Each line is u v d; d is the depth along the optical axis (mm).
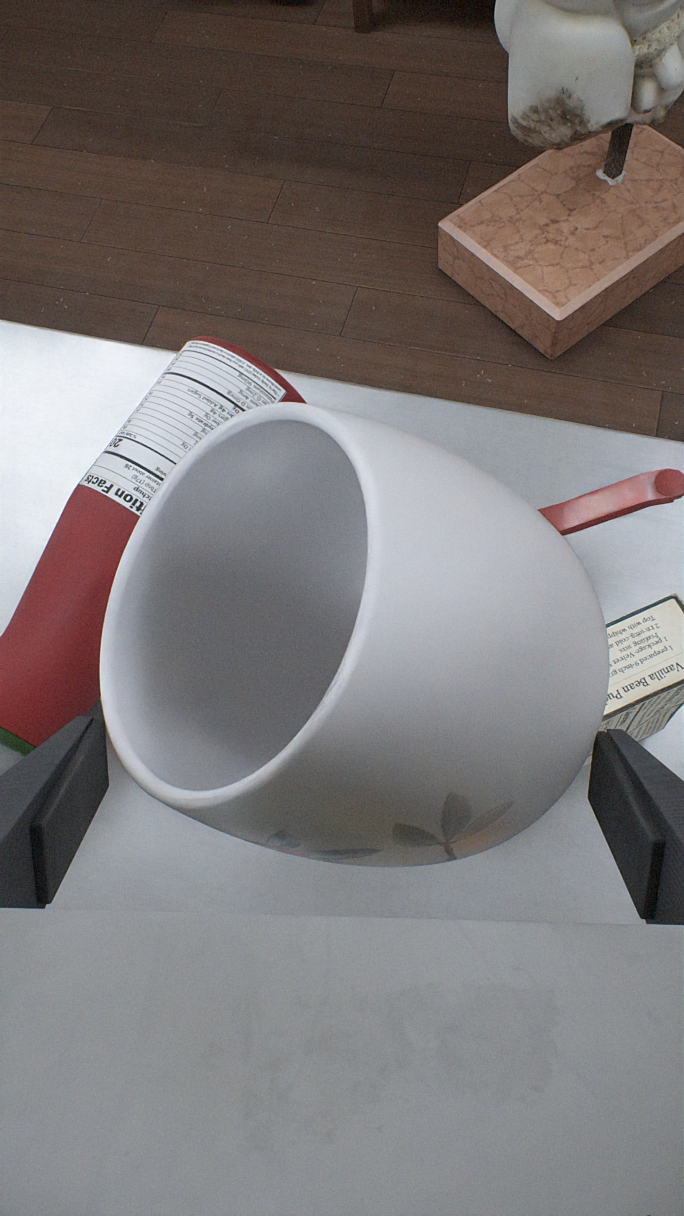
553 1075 58
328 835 131
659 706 367
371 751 121
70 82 2000
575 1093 57
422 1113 55
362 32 1999
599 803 151
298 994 64
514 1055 59
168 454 407
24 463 514
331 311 1656
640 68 1295
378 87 1919
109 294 1714
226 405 415
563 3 1178
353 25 2017
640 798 135
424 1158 52
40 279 1744
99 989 64
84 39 2064
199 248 1750
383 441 132
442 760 127
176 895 404
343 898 398
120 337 1665
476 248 1557
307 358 1612
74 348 549
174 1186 50
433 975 66
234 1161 52
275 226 1761
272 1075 57
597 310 1542
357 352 1610
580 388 1542
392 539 120
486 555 130
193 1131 54
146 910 402
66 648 399
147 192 1829
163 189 1829
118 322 1681
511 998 64
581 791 411
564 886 394
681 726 421
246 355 421
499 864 400
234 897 402
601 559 462
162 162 1865
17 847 122
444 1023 62
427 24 2000
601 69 1222
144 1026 61
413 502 125
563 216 1570
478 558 129
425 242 1715
